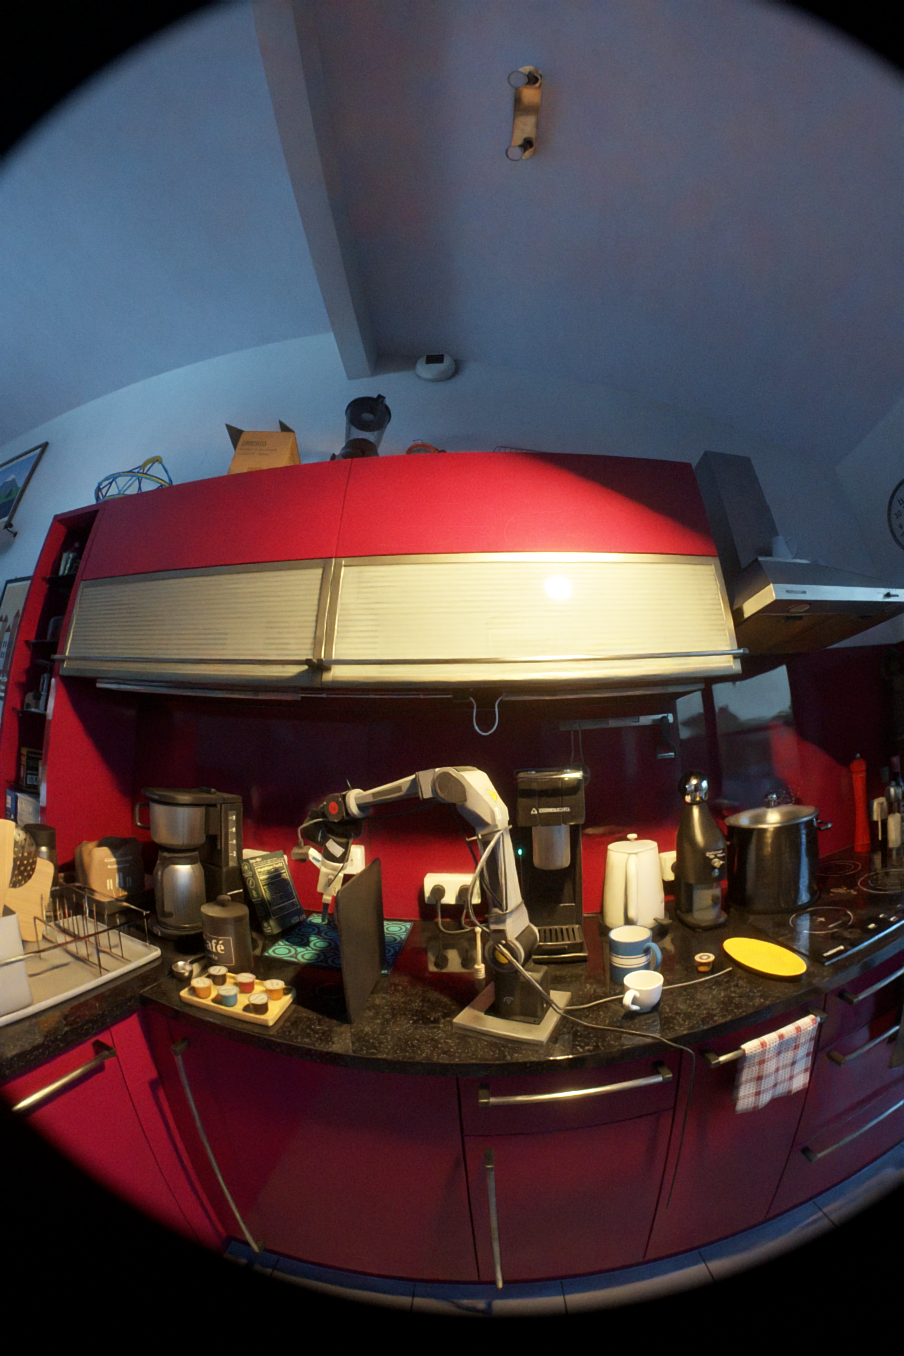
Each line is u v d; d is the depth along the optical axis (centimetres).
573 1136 32.9
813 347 103.9
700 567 87.7
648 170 69.5
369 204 91.9
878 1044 33.4
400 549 86.0
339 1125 31.9
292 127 53.1
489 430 143.8
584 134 63.4
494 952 51.0
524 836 85.8
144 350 143.2
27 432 155.3
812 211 61.3
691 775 88.9
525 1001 47.9
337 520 88.0
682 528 90.4
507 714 111.3
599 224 90.7
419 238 104.7
